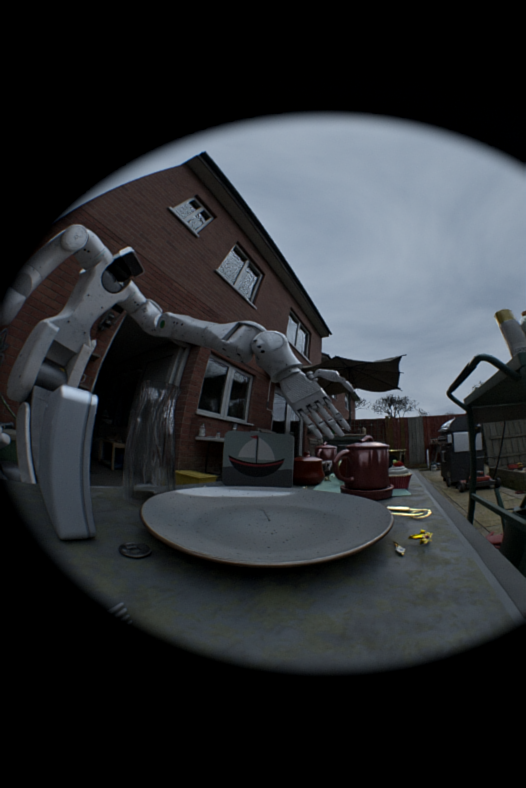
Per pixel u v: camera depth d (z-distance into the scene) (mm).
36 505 57
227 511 223
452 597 59
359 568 115
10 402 403
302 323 5874
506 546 375
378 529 156
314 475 507
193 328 474
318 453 751
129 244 1133
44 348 225
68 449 79
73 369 337
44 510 60
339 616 57
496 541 507
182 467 1941
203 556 82
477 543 141
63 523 51
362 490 361
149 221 1207
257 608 60
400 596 72
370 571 109
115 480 1509
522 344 424
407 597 70
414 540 159
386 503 319
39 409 215
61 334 276
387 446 396
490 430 2690
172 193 1244
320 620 53
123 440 2451
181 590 59
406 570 104
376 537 130
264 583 89
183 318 492
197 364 2330
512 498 1342
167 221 1434
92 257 264
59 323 258
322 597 77
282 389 443
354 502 267
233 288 2917
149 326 527
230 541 137
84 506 76
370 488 354
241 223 2743
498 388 563
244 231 2961
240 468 426
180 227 1660
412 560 119
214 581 80
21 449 144
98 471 1610
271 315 4122
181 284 1965
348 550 110
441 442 2935
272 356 426
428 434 5272
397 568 109
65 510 58
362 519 205
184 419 2090
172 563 87
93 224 628
